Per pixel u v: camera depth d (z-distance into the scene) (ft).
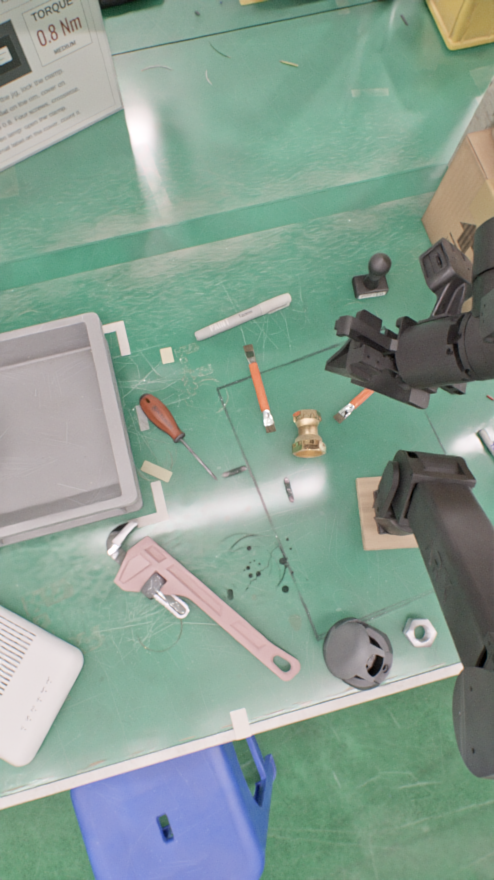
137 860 2.737
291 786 4.149
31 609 1.969
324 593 1.984
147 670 1.918
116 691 1.900
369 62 2.608
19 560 2.012
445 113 2.532
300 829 4.077
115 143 2.486
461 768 4.182
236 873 2.723
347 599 1.979
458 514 1.405
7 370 2.174
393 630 1.953
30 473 2.068
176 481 2.088
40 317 2.261
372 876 4.002
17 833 4.067
